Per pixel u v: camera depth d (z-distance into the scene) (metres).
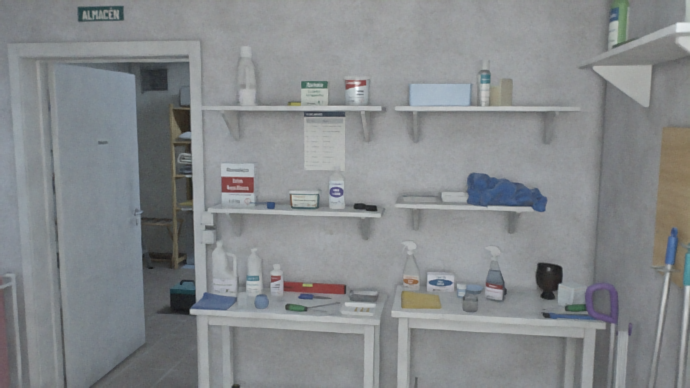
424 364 3.034
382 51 2.866
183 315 5.221
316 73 2.930
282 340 3.139
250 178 2.922
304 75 2.940
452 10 2.792
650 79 2.144
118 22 3.056
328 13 2.883
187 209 6.703
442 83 2.842
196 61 3.004
